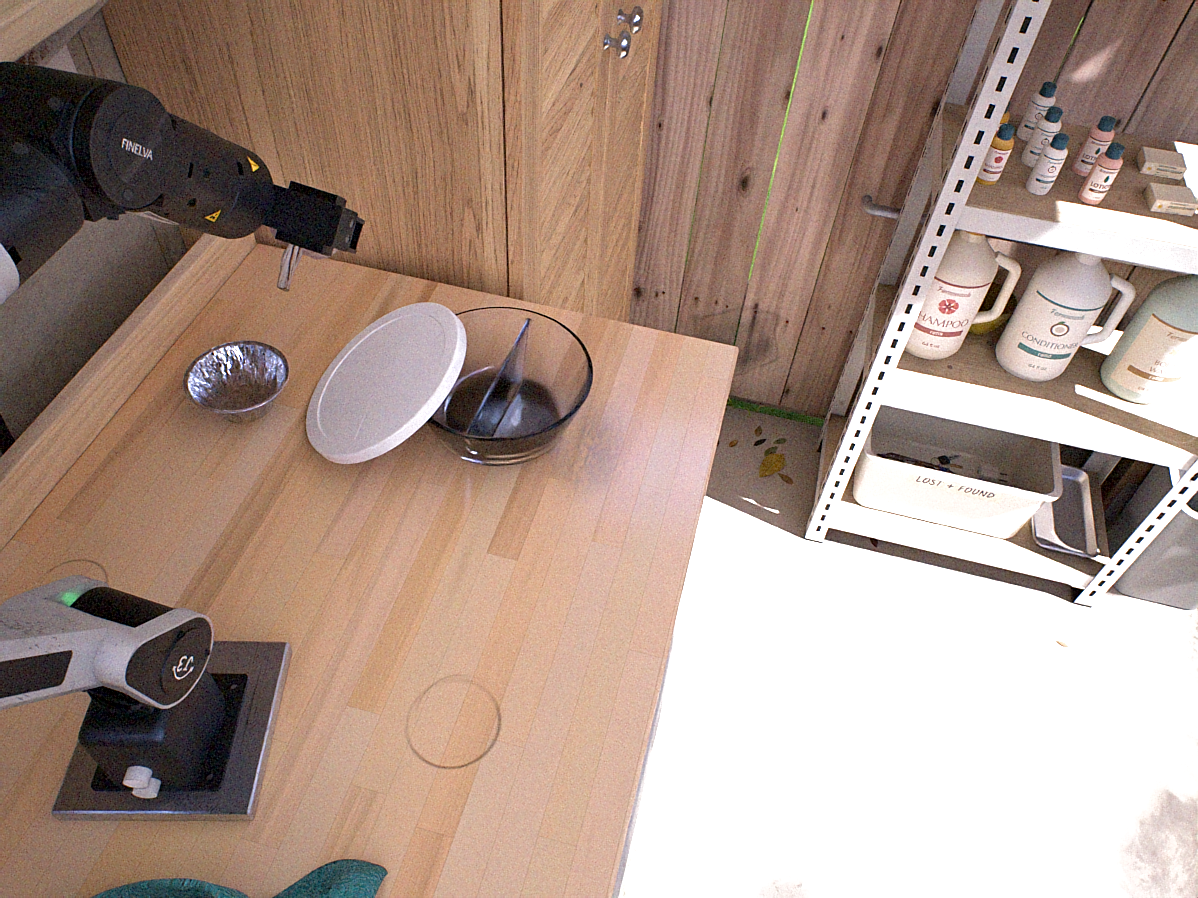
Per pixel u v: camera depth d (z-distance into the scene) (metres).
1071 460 2.097
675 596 0.806
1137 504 1.911
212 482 0.858
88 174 0.430
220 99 0.970
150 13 0.915
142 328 0.918
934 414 1.638
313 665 0.745
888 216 1.717
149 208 0.492
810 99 1.633
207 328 0.990
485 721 0.722
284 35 0.895
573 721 0.726
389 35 0.867
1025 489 1.904
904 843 1.585
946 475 1.773
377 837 0.662
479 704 0.731
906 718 1.734
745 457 2.131
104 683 0.547
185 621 0.581
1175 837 1.619
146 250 1.083
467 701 0.732
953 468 2.005
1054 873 1.568
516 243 1.014
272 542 0.819
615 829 0.675
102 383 0.879
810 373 2.102
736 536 1.984
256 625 0.765
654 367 0.990
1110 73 1.480
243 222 0.559
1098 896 1.547
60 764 0.683
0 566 0.788
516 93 0.880
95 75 0.944
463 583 0.802
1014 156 1.423
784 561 1.949
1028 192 1.360
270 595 0.784
